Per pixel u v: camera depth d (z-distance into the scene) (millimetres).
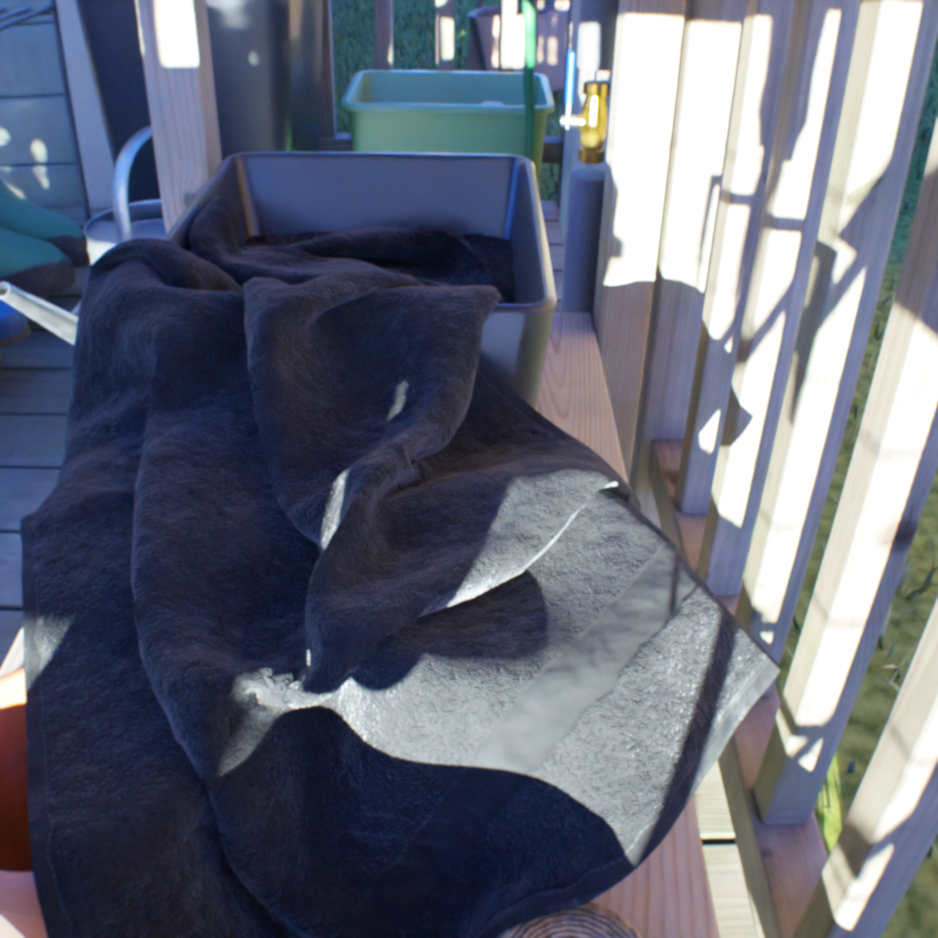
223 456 466
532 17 1384
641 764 338
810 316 544
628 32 715
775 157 607
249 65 1354
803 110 571
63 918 299
